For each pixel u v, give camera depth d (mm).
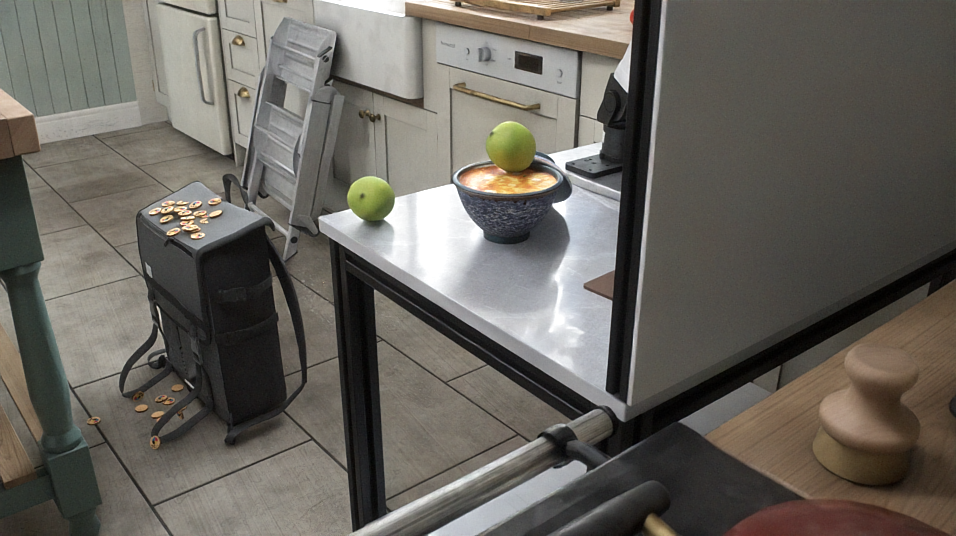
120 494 1894
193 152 4236
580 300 1033
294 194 2939
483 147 2523
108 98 4536
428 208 1313
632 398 823
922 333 719
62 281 2890
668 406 920
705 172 774
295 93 3384
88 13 4328
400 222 1260
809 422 601
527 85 2289
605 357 912
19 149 1378
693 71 716
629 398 825
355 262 1256
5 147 1363
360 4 3078
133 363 2245
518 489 1564
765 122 807
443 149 2670
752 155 812
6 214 1430
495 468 564
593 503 517
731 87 756
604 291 1047
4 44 4124
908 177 1043
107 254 3098
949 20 977
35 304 1523
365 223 1256
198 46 3879
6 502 1620
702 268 823
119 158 4149
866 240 1027
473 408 2219
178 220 2084
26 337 1535
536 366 933
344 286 1289
